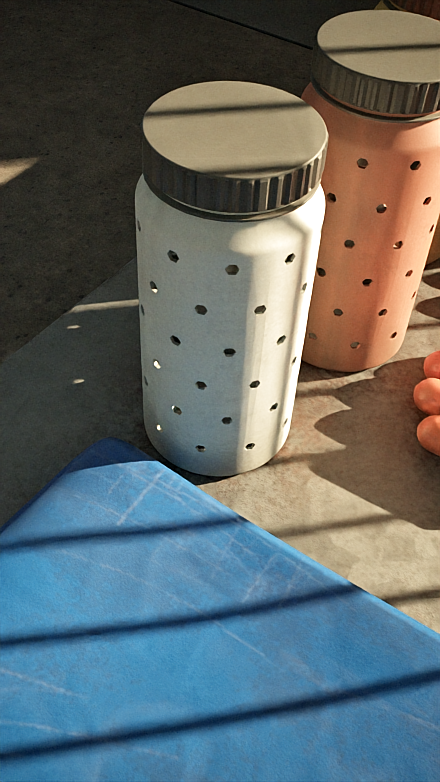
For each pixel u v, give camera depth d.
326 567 0.468
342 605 0.430
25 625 0.410
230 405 0.453
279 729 0.392
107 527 0.448
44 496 0.458
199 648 0.416
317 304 0.530
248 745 0.386
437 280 0.644
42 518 0.447
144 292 0.428
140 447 0.520
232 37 1.429
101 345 0.579
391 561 0.472
